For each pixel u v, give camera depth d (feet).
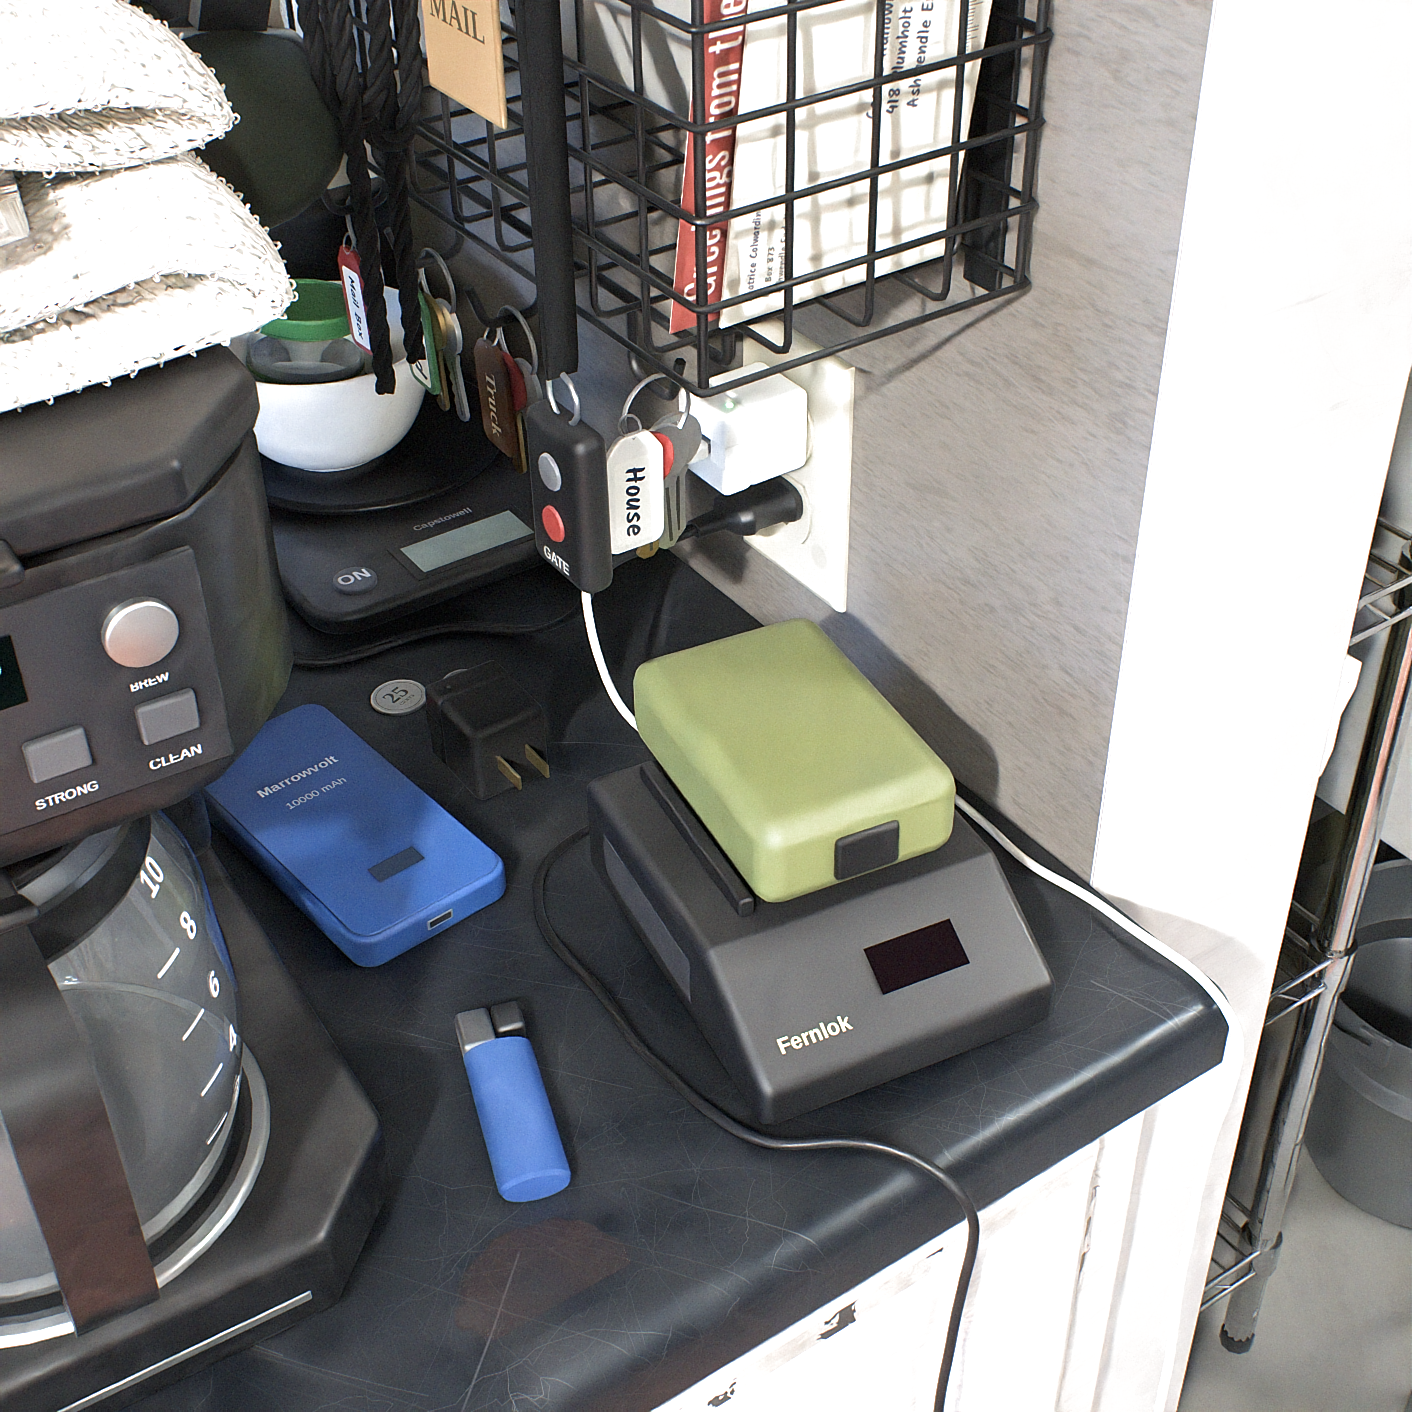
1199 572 2.264
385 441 3.094
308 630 2.941
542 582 3.035
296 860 2.455
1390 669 4.015
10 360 1.454
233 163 2.274
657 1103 2.203
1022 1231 2.373
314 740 2.646
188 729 1.523
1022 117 2.093
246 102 2.245
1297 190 2.019
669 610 2.971
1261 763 2.567
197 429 1.448
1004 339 2.248
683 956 2.234
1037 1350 2.571
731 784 2.167
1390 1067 5.309
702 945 2.183
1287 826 2.695
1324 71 1.951
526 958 2.387
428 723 2.666
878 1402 2.447
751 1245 2.044
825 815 2.124
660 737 2.308
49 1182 1.560
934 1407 2.346
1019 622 2.416
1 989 1.559
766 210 1.979
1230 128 1.913
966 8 1.908
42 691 1.446
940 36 1.968
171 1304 1.849
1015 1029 2.252
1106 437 2.163
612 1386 1.950
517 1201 2.090
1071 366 2.169
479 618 2.960
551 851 2.522
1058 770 2.458
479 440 3.220
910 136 2.033
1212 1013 2.316
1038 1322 2.529
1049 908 2.446
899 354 2.425
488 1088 2.177
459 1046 2.275
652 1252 2.042
